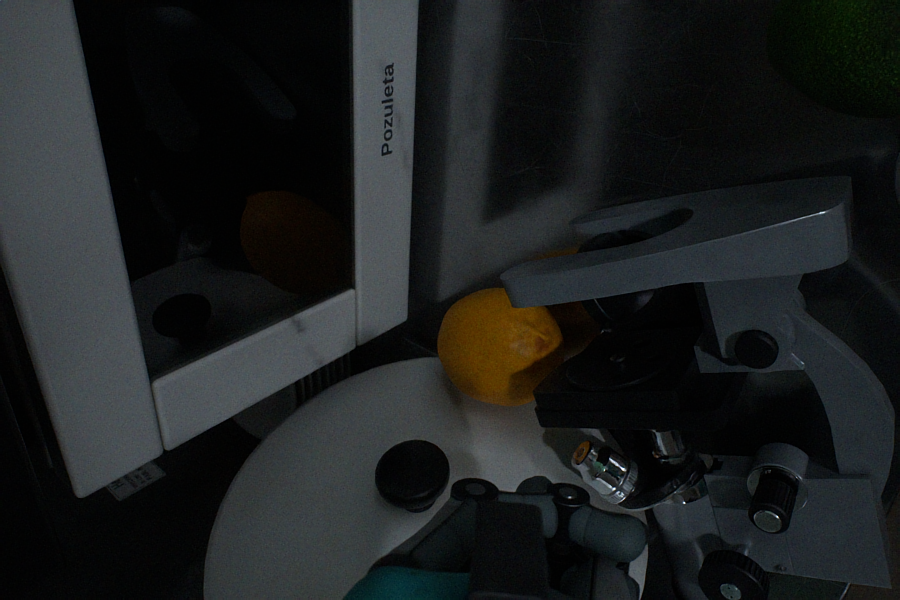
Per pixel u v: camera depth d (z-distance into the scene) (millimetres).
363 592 152
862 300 317
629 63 349
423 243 496
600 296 289
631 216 349
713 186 343
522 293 308
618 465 356
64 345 305
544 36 375
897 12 208
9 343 317
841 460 306
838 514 313
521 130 407
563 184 401
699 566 358
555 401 333
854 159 299
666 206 338
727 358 311
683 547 358
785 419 362
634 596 195
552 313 441
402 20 395
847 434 299
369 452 414
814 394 347
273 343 408
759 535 341
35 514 298
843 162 302
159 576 534
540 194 414
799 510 323
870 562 313
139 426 354
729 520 347
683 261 269
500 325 387
